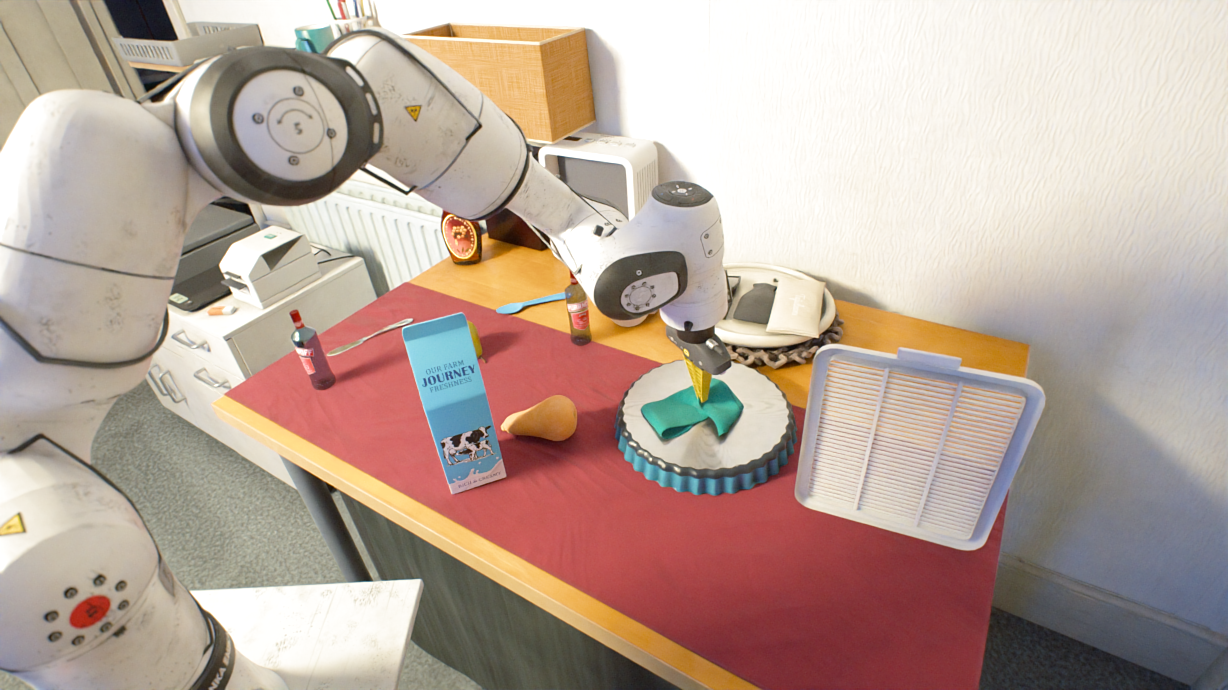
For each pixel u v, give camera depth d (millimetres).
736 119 1197
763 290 1179
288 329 1617
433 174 535
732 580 755
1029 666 1346
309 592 749
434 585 1164
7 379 379
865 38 1010
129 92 2601
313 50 1438
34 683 441
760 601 730
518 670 1191
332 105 414
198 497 1907
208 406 1898
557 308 1281
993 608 1458
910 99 1021
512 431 968
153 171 408
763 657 677
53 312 381
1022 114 950
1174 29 811
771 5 1059
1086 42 866
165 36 4980
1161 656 1290
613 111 1333
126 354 420
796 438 932
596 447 951
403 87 493
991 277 1099
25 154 375
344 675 664
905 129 1049
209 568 1693
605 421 997
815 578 749
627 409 963
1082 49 872
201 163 424
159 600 478
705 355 823
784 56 1091
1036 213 1009
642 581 762
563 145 1298
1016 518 1325
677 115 1259
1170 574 1205
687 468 859
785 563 769
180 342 1564
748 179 1249
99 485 415
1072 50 879
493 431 859
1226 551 1125
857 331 1149
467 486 894
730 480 853
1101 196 950
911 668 657
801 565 765
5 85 2251
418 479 922
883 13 978
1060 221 997
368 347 1210
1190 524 1135
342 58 444
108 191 389
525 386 1082
